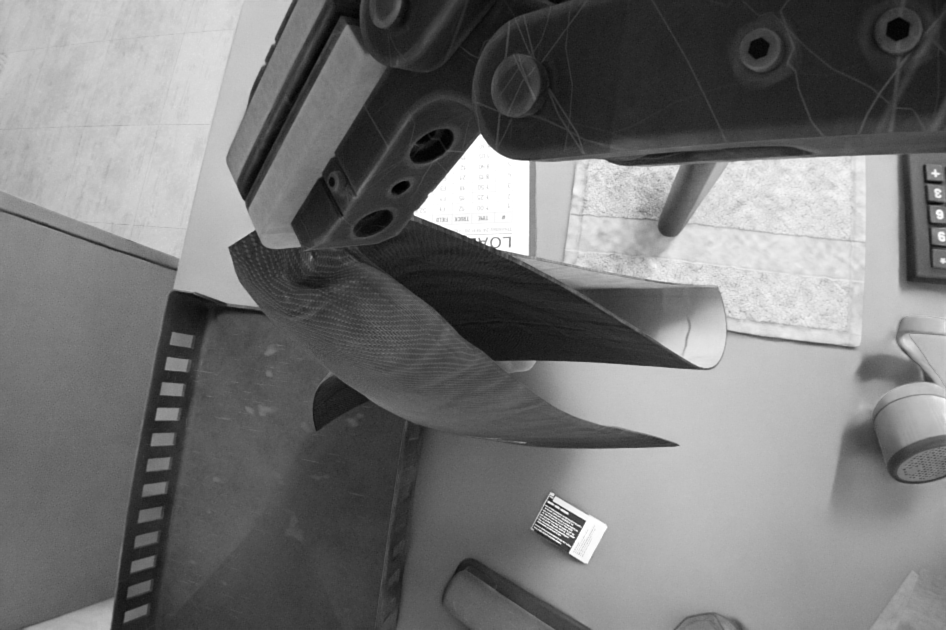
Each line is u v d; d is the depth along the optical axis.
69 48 1.794
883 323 0.439
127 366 0.703
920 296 0.435
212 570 0.527
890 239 0.450
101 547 0.671
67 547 0.619
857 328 0.440
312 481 0.522
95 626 0.611
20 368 0.554
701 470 0.451
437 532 0.490
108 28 1.764
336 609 0.492
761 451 0.443
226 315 0.579
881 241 0.451
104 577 0.676
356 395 0.467
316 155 0.074
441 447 0.504
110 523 0.685
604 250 0.502
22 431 0.559
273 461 0.535
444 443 0.504
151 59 1.681
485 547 0.478
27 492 0.566
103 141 1.659
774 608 0.416
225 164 0.623
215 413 0.559
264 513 0.526
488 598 0.425
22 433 0.559
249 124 0.082
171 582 0.534
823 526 0.420
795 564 0.419
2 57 1.886
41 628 0.573
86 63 1.754
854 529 0.414
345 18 0.065
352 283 0.113
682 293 0.364
